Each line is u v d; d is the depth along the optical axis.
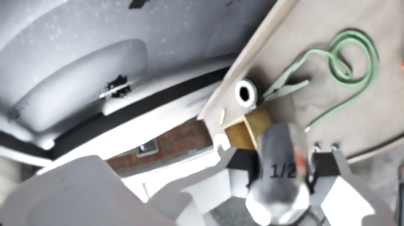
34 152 0.085
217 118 0.512
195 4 0.154
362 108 0.097
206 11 0.177
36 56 0.052
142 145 2.160
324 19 0.115
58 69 0.092
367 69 0.078
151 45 0.181
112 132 0.223
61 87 0.110
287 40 0.194
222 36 0.258
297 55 0.187
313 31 0.142
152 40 0.174
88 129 0.196
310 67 0.171
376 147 0.071
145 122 0.437
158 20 0.147
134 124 0.260
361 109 0.099
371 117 0.082
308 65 0.173
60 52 0.080
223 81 0.361
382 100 0.061
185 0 0.139
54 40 0.063
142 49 0.174
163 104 0.274
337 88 0.134
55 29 0.056
